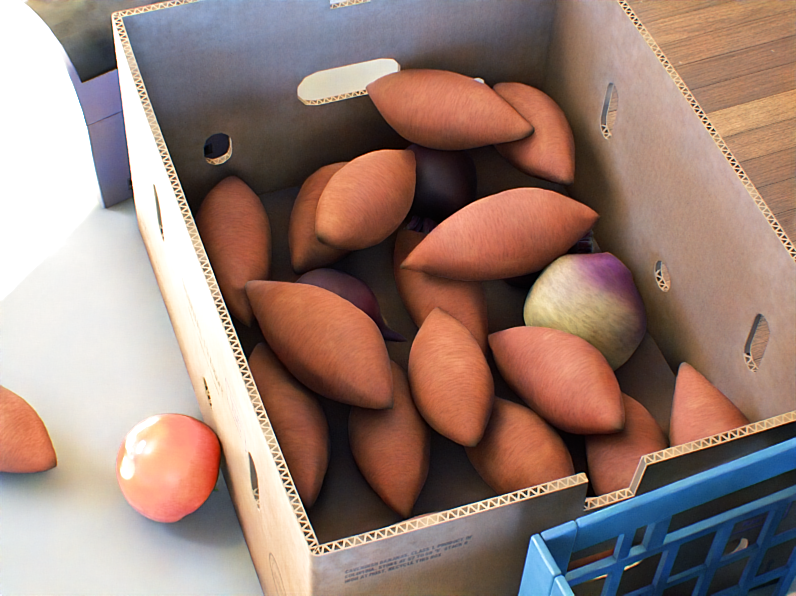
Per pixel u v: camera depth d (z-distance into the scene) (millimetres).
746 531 1044
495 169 1374
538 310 1180
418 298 1209
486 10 1275
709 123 1104
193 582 1115
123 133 1295
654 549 921
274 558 1006
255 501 1029
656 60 1149
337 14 1223
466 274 1186
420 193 1265
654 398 1221
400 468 1104
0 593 1102
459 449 1181
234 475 1098
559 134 1247
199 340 1097
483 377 1116
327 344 1106
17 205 1341
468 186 1279
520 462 1104
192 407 1213
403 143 1360
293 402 1116
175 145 1266
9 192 1350
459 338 1134
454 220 1184
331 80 1461
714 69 2612
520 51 1325
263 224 1244
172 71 1205
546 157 1241
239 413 990
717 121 2531
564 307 1164
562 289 1167
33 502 1151
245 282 1205
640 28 1167
